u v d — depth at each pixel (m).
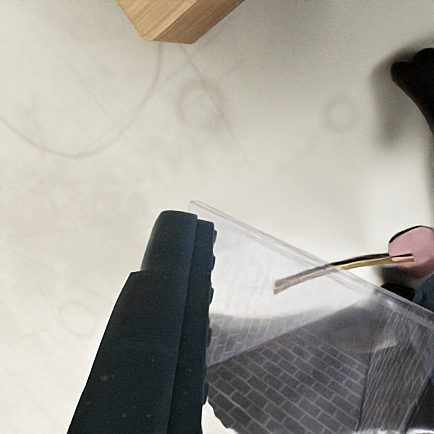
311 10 0.119
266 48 0.126
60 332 0.196
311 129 0.131
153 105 0.142
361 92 0.123
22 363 0.212
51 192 0.168
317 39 0.121
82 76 0.146
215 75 0.133
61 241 0.176
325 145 0.132
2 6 0.144
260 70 0.129
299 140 0.133
